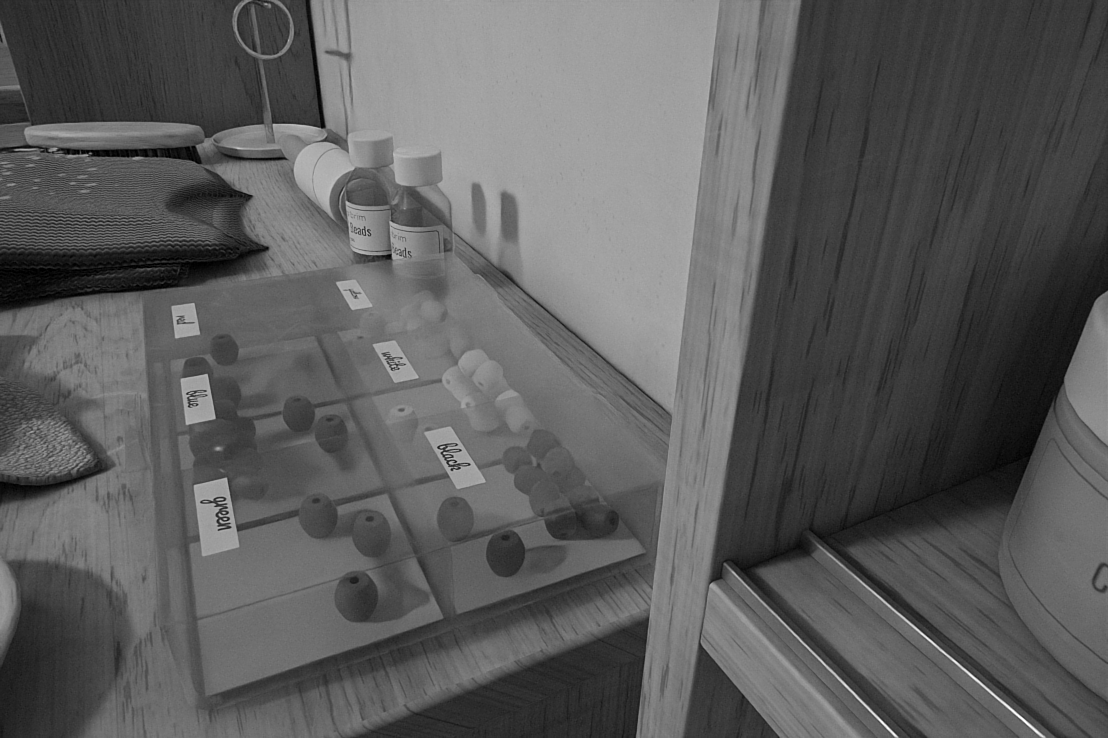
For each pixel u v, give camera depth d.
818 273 0.131
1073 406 0.136
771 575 0.159
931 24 0.118
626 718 0.337
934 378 0.163
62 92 0.871
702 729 0.184
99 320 0.489
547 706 0.305
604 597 0.295
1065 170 0.151
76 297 0.518
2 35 2.173
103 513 0.330
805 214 0.124
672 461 0.160
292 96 0.983
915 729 0.129
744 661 0.152
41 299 0.514
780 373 0.138
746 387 0.136
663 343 0.410
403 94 0.705
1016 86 0.133
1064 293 0.172
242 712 0.249
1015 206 0.149
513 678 0.268
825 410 0.150
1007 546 0.155
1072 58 0.137
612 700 0.325
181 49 0.905
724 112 0.123
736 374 0.135
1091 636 0.132
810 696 0.136
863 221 0.131
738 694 0.185
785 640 0.144
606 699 0.323
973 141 0.135
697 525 0.156
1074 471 0.133
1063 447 0.137
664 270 0.395
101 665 0.263
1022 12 0.126
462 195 0.627
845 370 0.147
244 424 0.363
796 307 0.133
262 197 0.718
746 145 0.120
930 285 0.147
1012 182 0.145
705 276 0.137
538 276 0.531
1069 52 0.136
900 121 0.124
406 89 0.695
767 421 0.143
